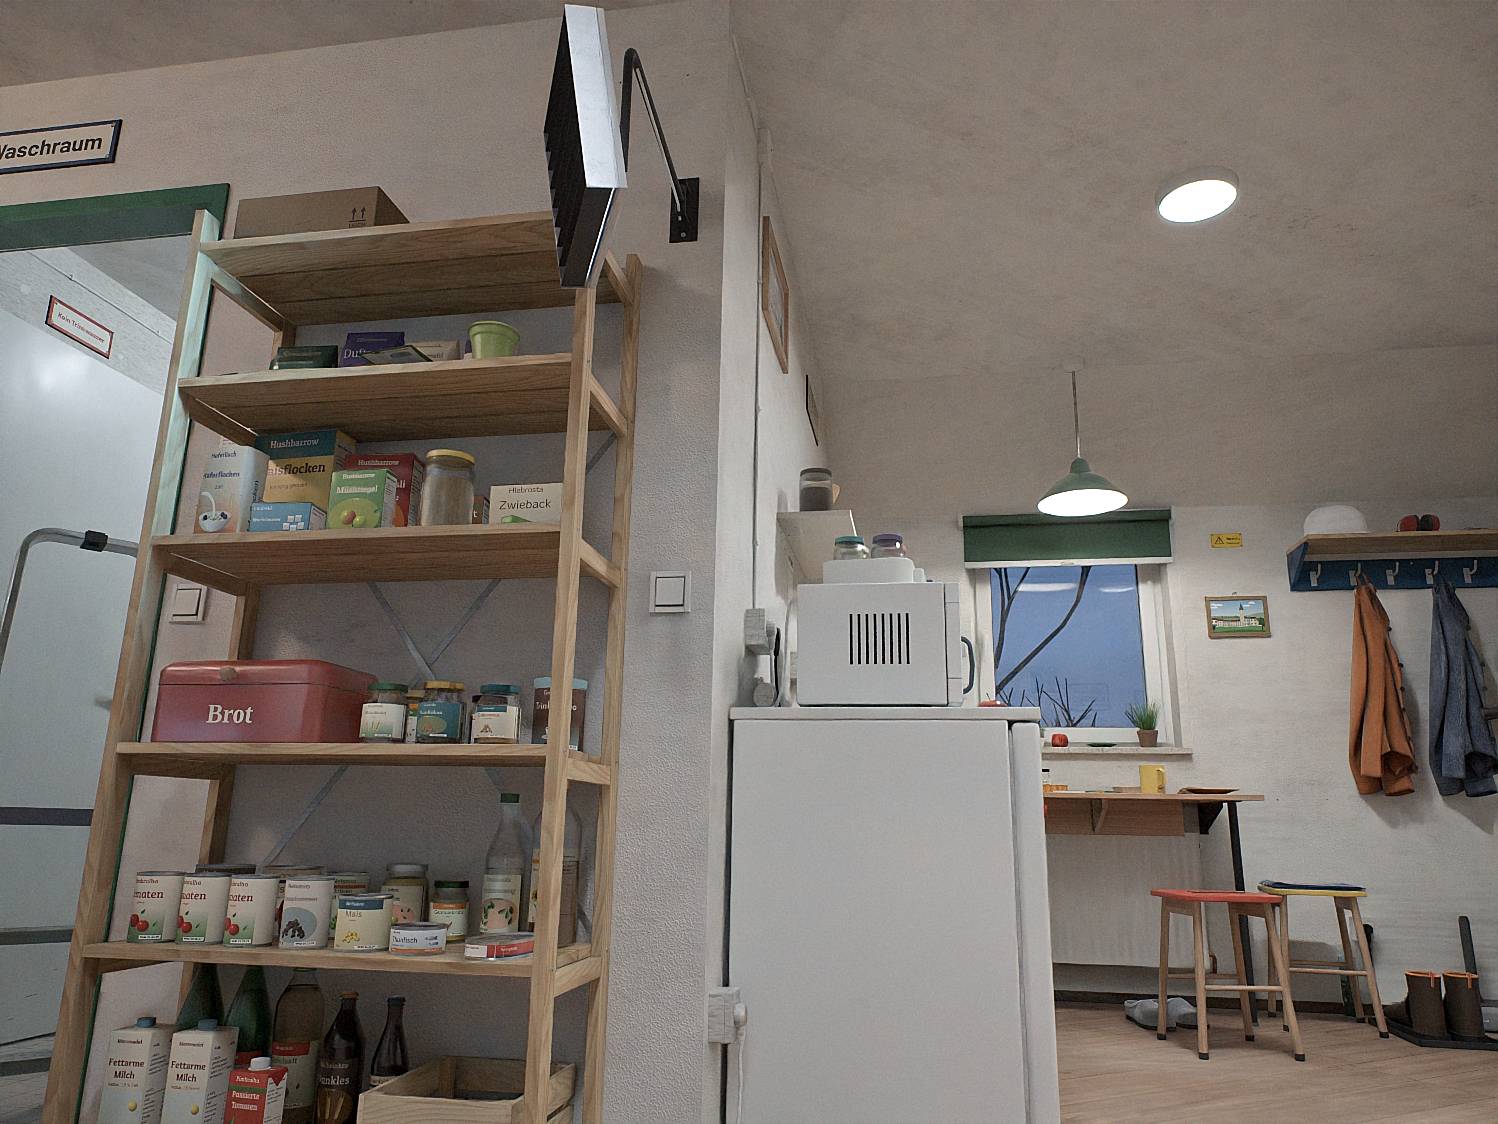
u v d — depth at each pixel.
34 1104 2.249
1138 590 4.340
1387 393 3.917
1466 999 3.205
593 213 1.504
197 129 2.433
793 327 3.260
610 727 1.843
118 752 1.704
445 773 1.926
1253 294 3.458
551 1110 1.618
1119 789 3.931
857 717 1.964
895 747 1.939
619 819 1.847
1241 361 3.931
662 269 2.113
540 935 1.504
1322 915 3.810
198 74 2.476
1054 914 3.866
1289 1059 2.942
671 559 1.952
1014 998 1.796
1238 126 2.641
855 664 2.040
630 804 1.850
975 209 3.014
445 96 2.325
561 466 2.042
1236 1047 3.095
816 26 2.337
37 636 2.953
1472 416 3.917
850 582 2.133
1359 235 3.108
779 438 2.865
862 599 2.070
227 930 1.642
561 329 2.120
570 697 1.623
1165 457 4.170
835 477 4.420
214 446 2.201
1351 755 3.859
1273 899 3.030
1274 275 3.339
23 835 2.887
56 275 3.270
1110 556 4.254
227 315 2.281
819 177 2.880
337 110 2.371
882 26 2.334
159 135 2.449
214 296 2.301
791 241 3.197
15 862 2.860
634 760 1.869
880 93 2.546
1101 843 3.902
